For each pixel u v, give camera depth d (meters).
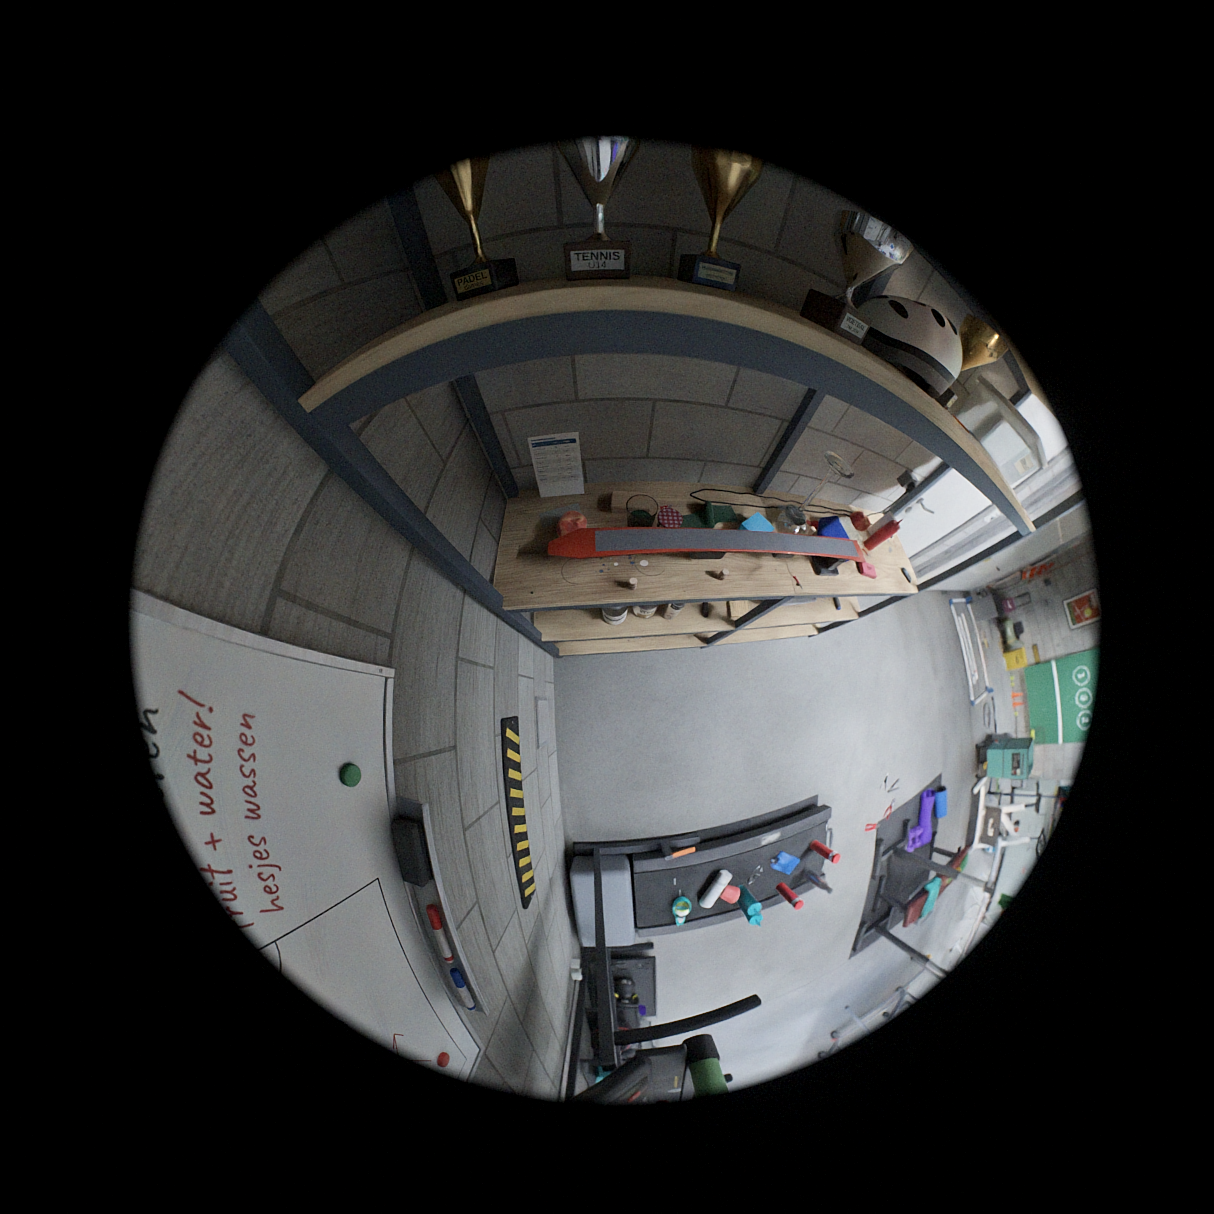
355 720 0.214
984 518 0.575
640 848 1.102
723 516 0.740
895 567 0.729
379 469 0.212
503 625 0.792
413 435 0.315
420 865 0.195
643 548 0.592
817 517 0.777
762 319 0.095
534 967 0.379
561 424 0.563
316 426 0.109
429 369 0.118
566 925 0.803
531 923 0.501
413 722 0.338
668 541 0.600
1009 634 1.364
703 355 0.135
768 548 0.603
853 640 1.552
